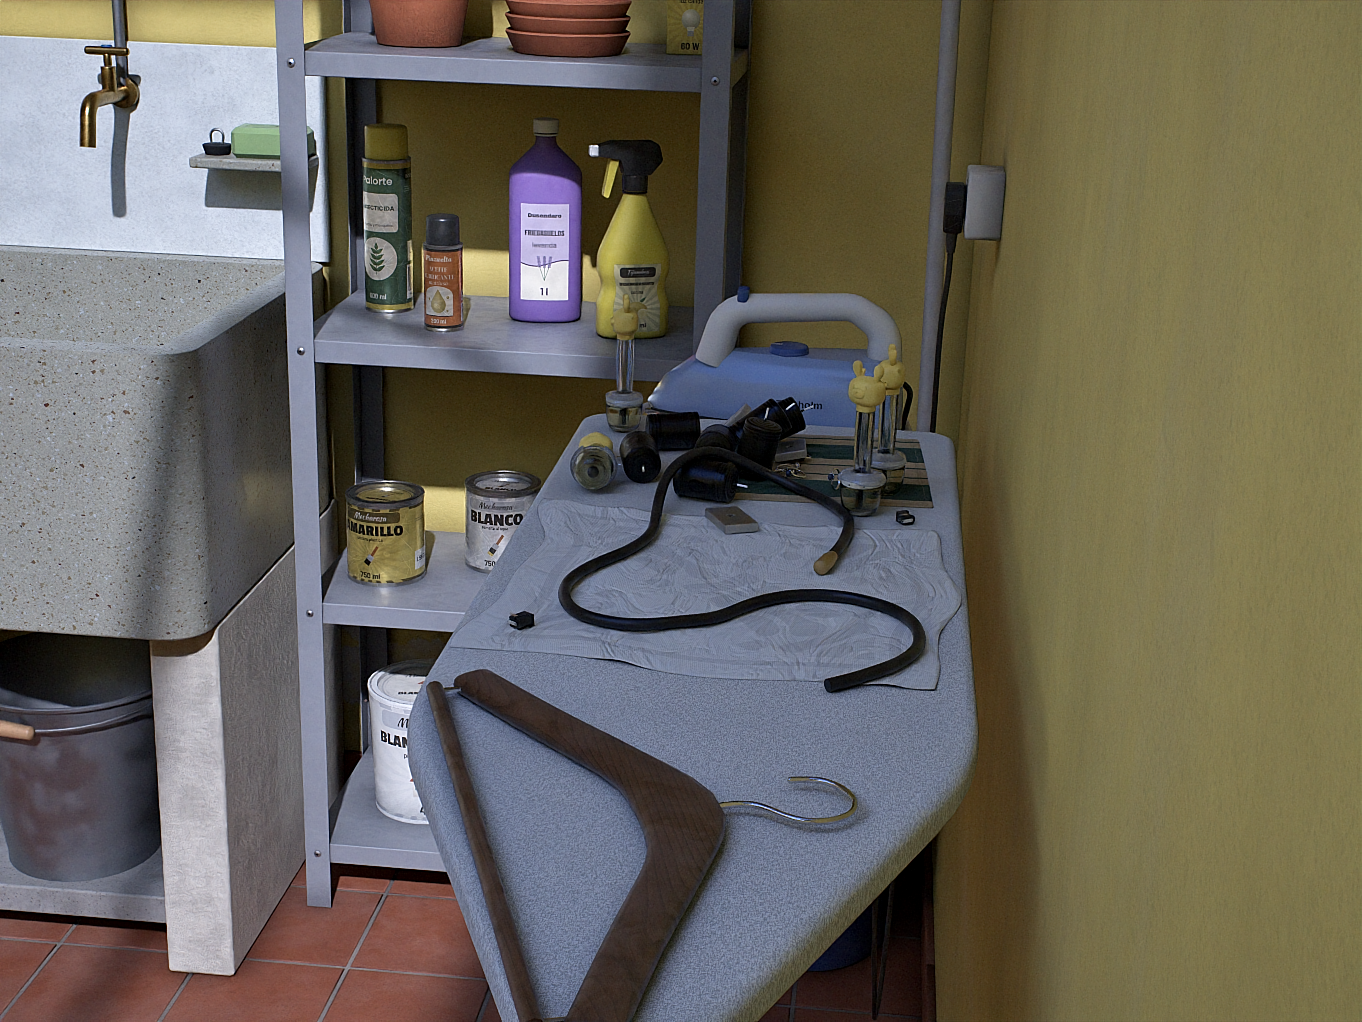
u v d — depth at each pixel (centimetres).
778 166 267.0
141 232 279.0
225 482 238.6
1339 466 50.7
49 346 224.4
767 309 197.4
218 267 275.7
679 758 119.9
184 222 277.8
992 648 177.7
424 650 296.1
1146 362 88.1
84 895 255.4
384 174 256.6
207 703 242.2
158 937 263.6
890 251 269.0
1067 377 124.0
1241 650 62.1
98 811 254.0
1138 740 83.2
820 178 266.9
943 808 116.5
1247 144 66.7
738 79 246.0
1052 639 123.0
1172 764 74.0
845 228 268.7
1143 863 79.7
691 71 230.8
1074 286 123.3
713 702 128.3
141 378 223.1
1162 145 87.5
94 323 280.4
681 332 257.1
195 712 242.8
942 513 168.5
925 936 254.6
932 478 178.4
